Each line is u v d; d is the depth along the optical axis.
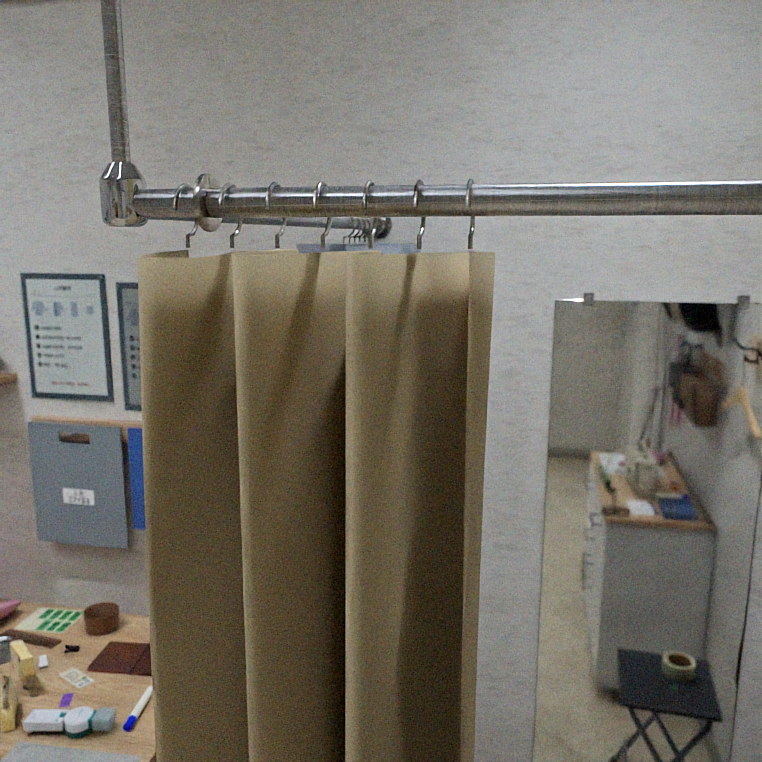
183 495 0.614
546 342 1.620
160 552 0.596
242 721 0.696
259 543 0.567
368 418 0.524
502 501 1.714
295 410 0.593
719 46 1.435
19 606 2.041
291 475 0.600
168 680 0.622
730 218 1.492
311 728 0.657
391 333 0.543
